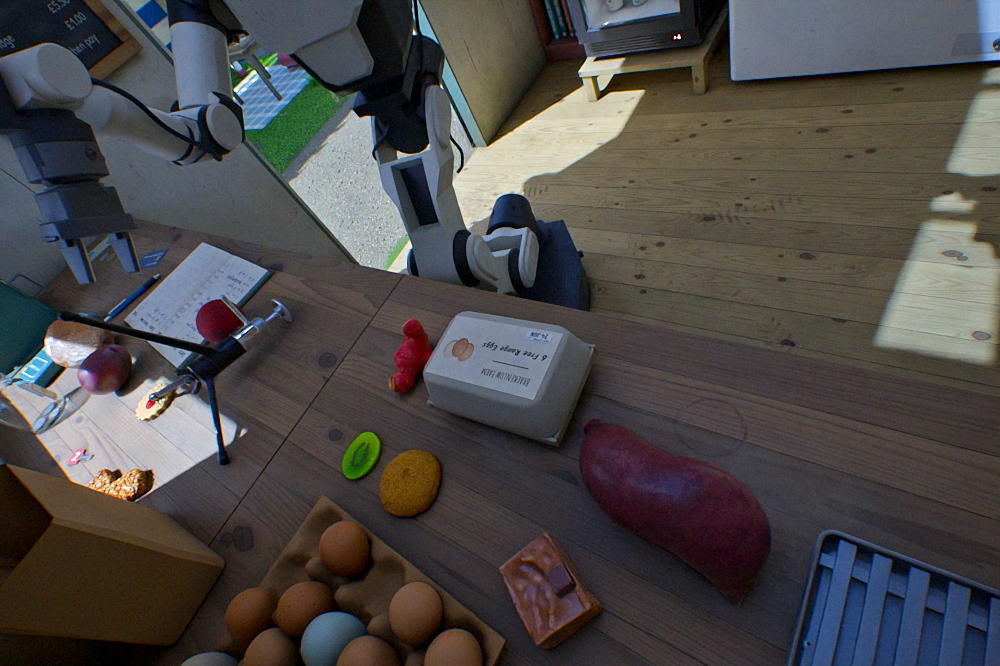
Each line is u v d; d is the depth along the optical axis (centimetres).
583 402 48.0
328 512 50.2
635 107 225.9
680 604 35.6
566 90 258.4
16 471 47.5
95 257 126.1
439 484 48.6
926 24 158.4
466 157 259.8
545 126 246.3
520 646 38.0
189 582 50.2
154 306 94.2
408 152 113.2
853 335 129.8
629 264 173.6
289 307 77.8
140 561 45.9
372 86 99.8
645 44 210.9
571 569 37.7
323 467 56.1
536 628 36.0
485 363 45.7
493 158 248.0
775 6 174.2
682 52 207.0
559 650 36.8
